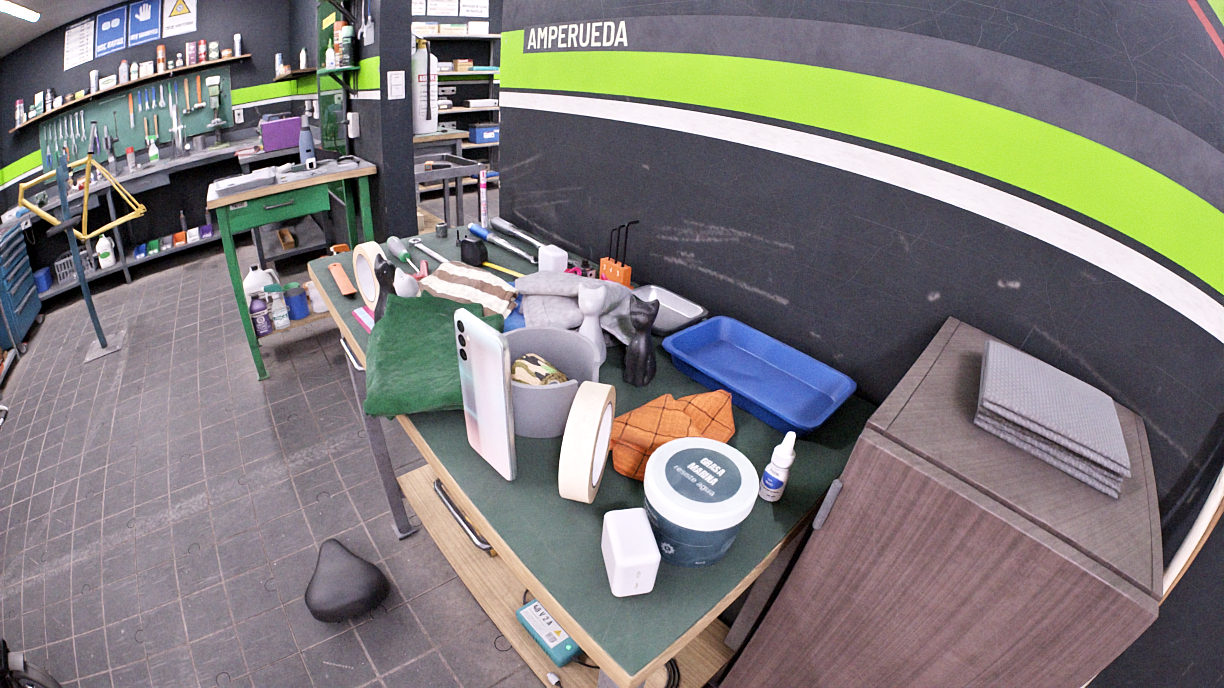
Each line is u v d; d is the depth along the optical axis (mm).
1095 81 287
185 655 808
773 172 637
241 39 2994
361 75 1842
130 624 802
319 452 1584
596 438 399
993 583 246
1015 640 233
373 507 1410
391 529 1347
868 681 348
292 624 1003
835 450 530
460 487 455
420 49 1800
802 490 474
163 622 861
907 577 302
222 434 1572
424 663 995
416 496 1237
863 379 623
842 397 564
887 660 328
